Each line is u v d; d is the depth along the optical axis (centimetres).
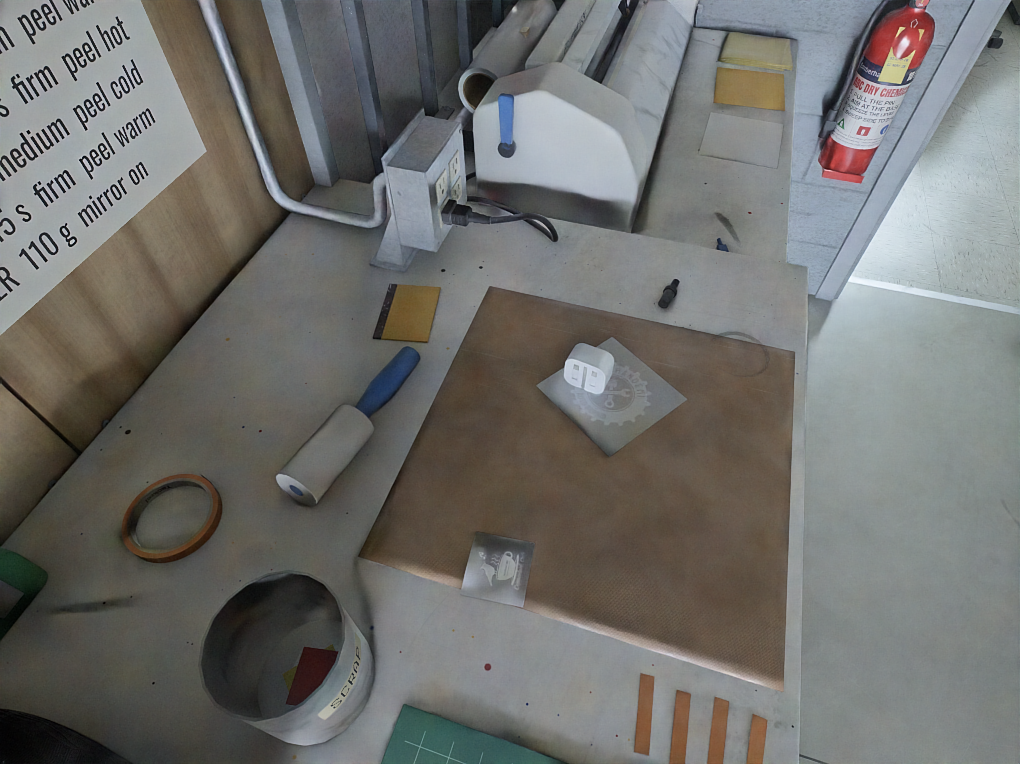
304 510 62.3
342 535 60.6
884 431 174.5
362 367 74.0
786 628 54.9
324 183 96.6
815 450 170.7
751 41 148.9
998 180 249.7
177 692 51.9
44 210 30.1
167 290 75.9
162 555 58.2
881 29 137.9
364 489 63.7
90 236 32.8
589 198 97.9
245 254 88.5
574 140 91.0
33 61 28.0
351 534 60.7
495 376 73.0
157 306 74.9
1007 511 159.0
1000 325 199.8
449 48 147.5
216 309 80.2
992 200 241.4
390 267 84.6
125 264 69.0
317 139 90.4
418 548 59.7
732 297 81.1
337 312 79.8
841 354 192.5
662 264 85.2
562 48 97.6
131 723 50.5
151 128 34.9
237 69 76.0
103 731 50.1
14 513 63.1
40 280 30.7
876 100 145.6
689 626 55.0
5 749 44.2
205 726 50.3
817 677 134.7
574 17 104.2
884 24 137.4
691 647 53.9
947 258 220.3
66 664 53.3
